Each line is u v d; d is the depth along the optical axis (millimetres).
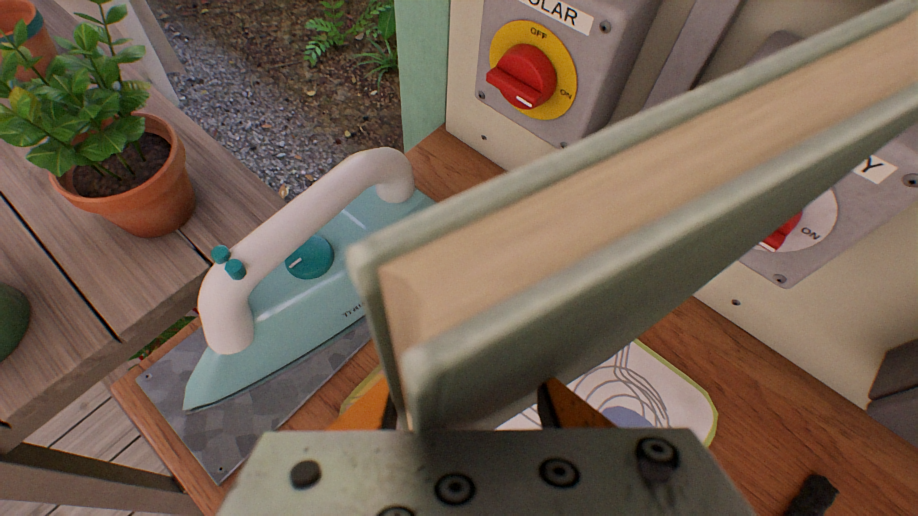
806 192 105
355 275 66
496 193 69
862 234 276
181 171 577
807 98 85
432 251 68
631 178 75
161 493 912
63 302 579
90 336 558
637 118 77
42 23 740
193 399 397
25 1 743
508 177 70
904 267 330
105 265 607
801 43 87
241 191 673
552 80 348
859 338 390
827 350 419
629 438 104
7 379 530
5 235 627
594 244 69
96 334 559
